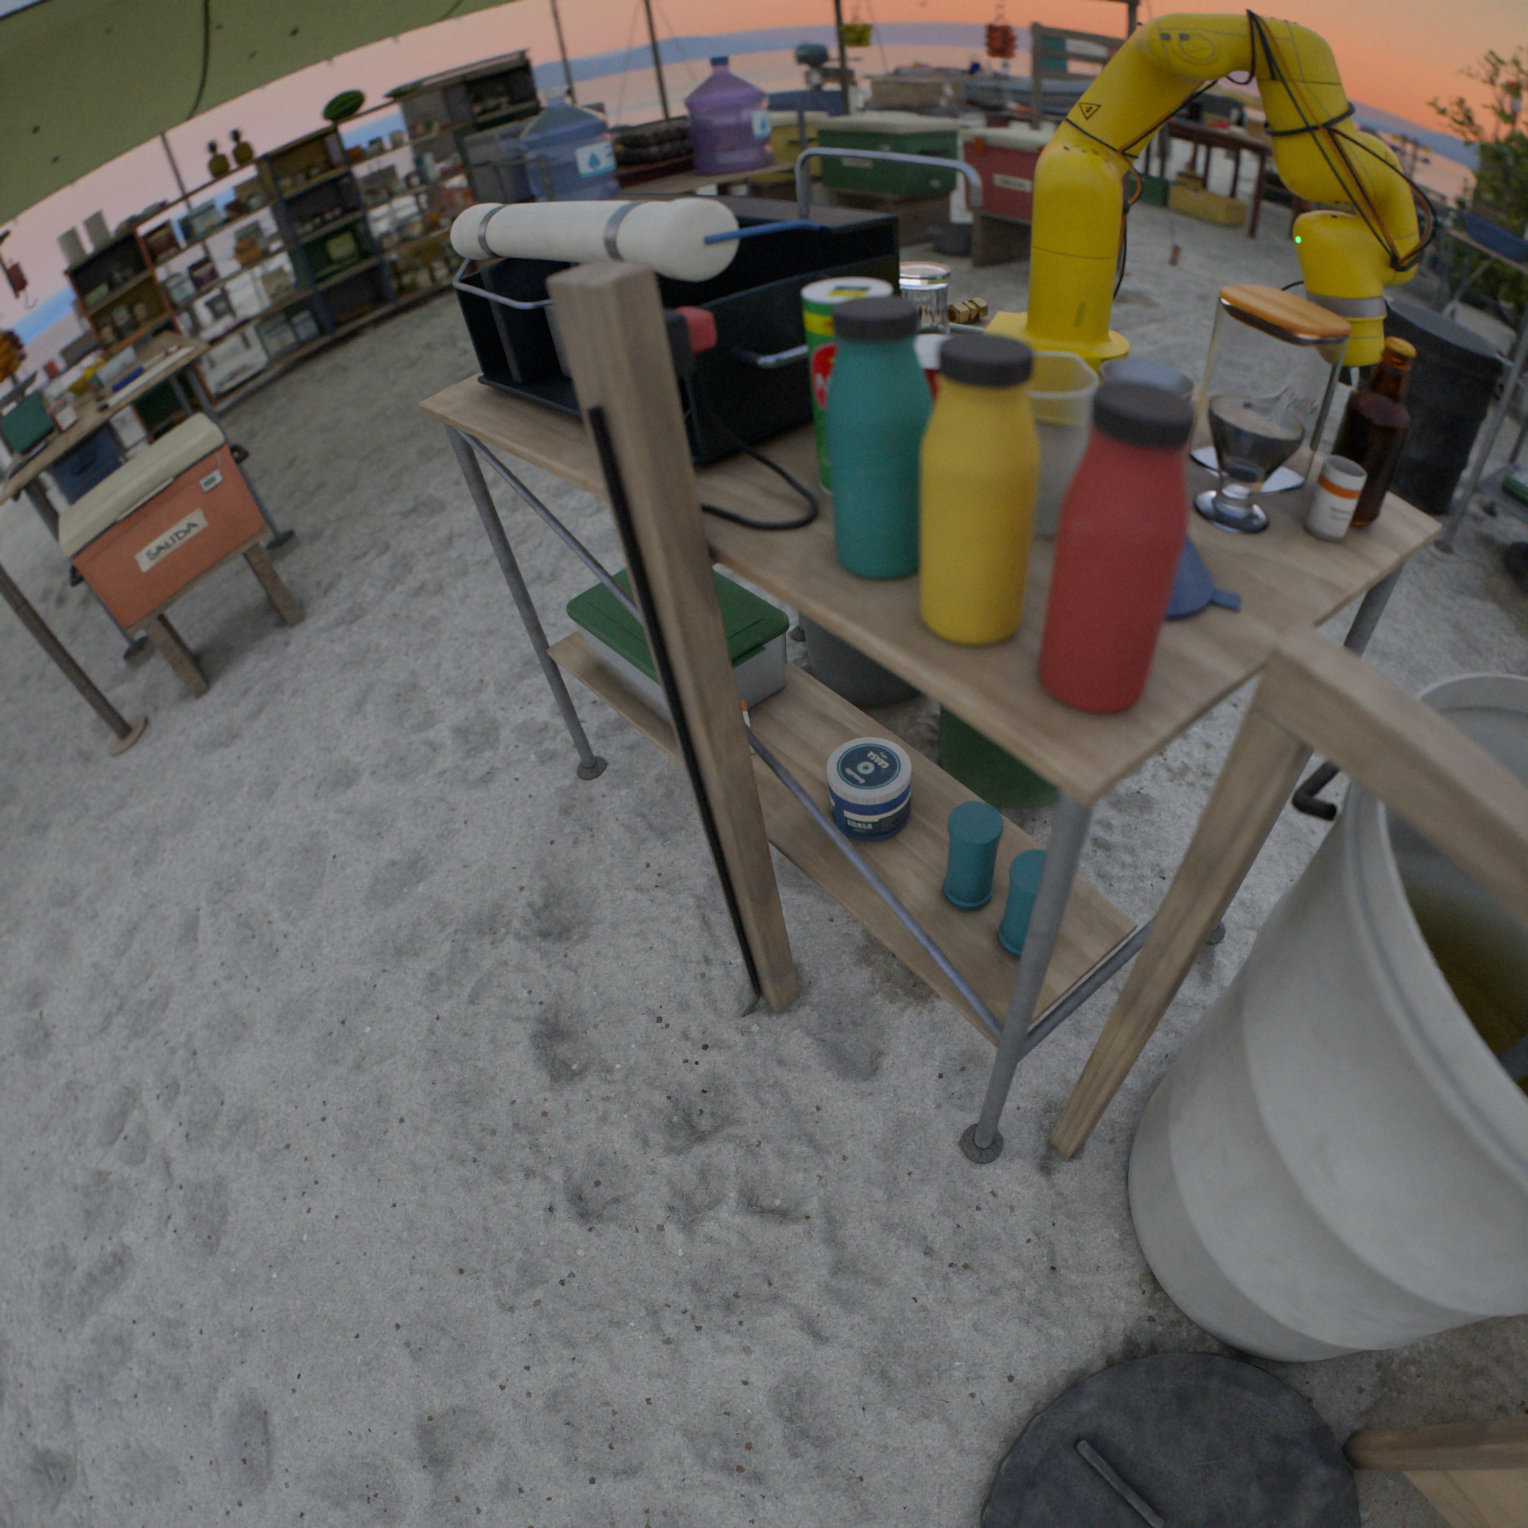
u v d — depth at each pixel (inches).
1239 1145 30.23
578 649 48.86
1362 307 18.60
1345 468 21.48
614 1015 51.81
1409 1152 20.86
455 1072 51.06
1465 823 15.05
